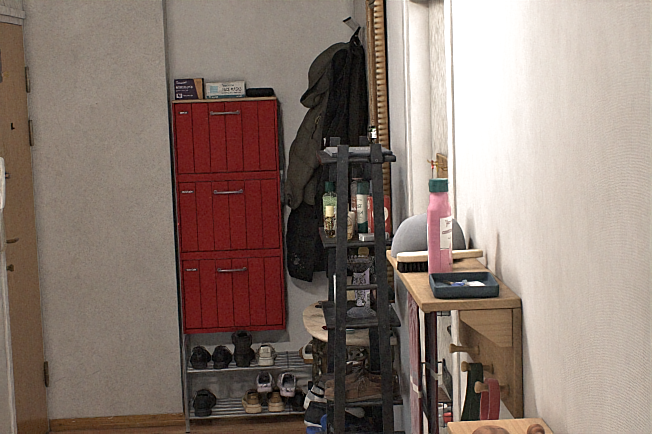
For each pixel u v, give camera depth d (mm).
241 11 6129
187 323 6124
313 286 6315
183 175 6035
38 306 5946
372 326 4075
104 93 5928
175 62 6143
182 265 6091
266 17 6138
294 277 6137
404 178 4197
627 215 1602
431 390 2810
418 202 3968
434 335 2757
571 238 1904
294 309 6325
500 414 2573
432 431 2813
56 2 5865
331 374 4485
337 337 4050
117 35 5897
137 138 5961
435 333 2748
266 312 6138
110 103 5935
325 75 5873
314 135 5888
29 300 5732
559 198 1972
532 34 2121
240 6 6125
